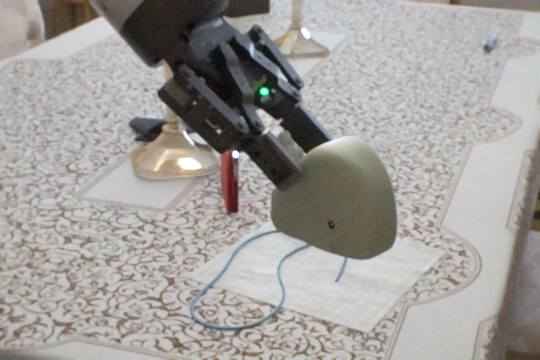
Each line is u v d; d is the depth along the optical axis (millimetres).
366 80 1909
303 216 679
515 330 1590
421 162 1514
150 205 1345
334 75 1936
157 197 1371
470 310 1096
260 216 1319
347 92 1835
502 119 1709
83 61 1992
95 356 997
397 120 1694
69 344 1017
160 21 656
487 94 1841
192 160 1447
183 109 640
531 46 2166
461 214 1338
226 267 1174
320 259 1204
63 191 1383
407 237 1269
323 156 648
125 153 1524
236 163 1299
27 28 2128
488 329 1061
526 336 1580
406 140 1603
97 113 1696
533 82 1895
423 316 1086
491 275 1172
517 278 1660
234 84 661
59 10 4798
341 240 658
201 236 1259
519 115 1719
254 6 2386
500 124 1682
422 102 1789
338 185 644
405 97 1814
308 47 2050
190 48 658
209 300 1108
